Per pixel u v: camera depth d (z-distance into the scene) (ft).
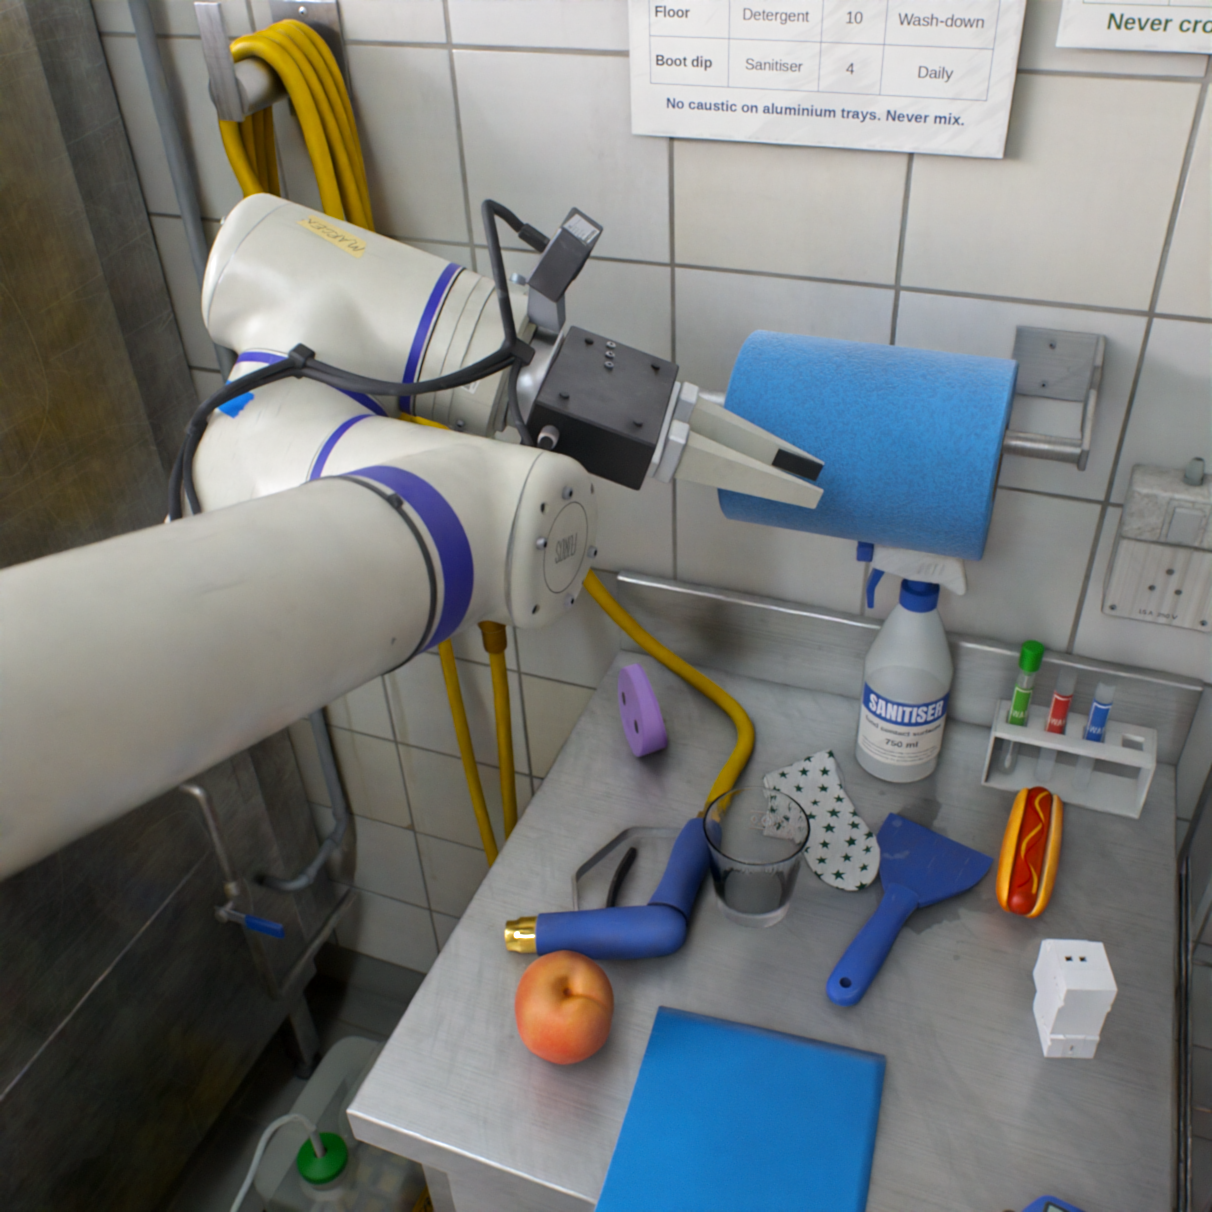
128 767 1.309
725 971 3.192
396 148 3.559
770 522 3.032
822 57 2.939
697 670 4.102
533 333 2.395
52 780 1.211
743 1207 2.644
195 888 4.887
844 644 3.936
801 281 3.341
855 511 2.859
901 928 3.282
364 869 5.918
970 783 3.718
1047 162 2.929
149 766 1.343
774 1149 2.751
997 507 3.519
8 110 3.349
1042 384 3.237
